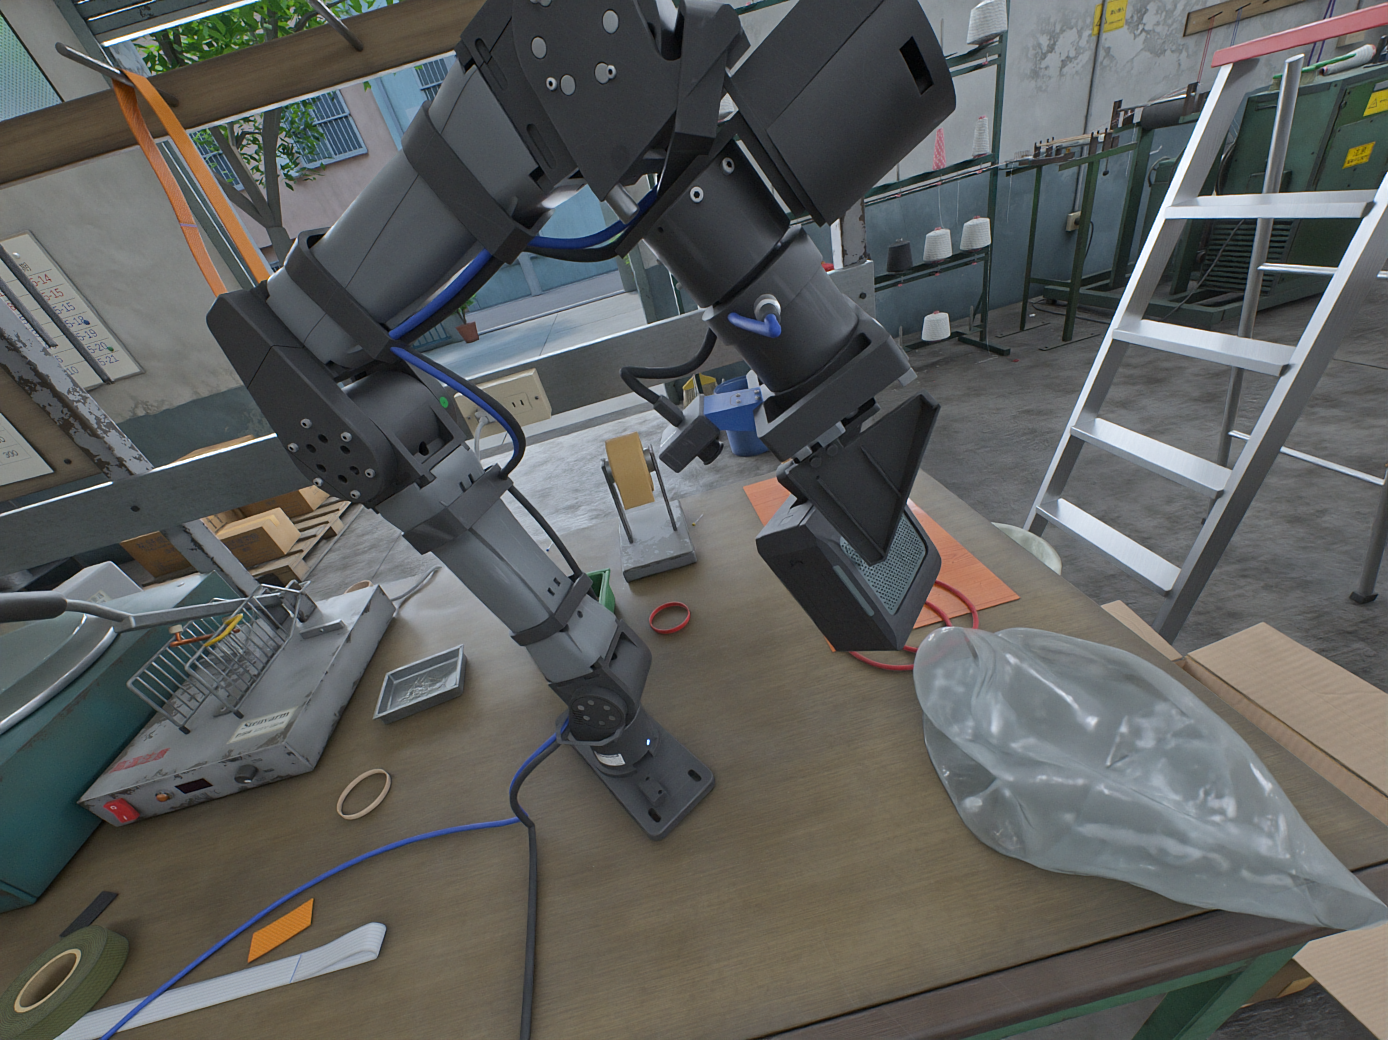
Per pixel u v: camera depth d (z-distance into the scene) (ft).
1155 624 3.990
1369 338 7.577
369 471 1.018
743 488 2.996
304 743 1.971
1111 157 11.335
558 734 1.434
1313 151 7.686
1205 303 9.987
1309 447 5.992
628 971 1.229
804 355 0.816
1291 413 3.162
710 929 1.259
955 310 12.589
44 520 2.663
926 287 12.208
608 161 0.670
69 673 2.140
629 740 1.562
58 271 9.725
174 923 1.616
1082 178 11.470
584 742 1.429
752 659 1.928
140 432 11.398
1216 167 8.698
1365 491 5.263
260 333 0.891
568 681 1.408
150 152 1.851
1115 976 1.029
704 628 2.126
